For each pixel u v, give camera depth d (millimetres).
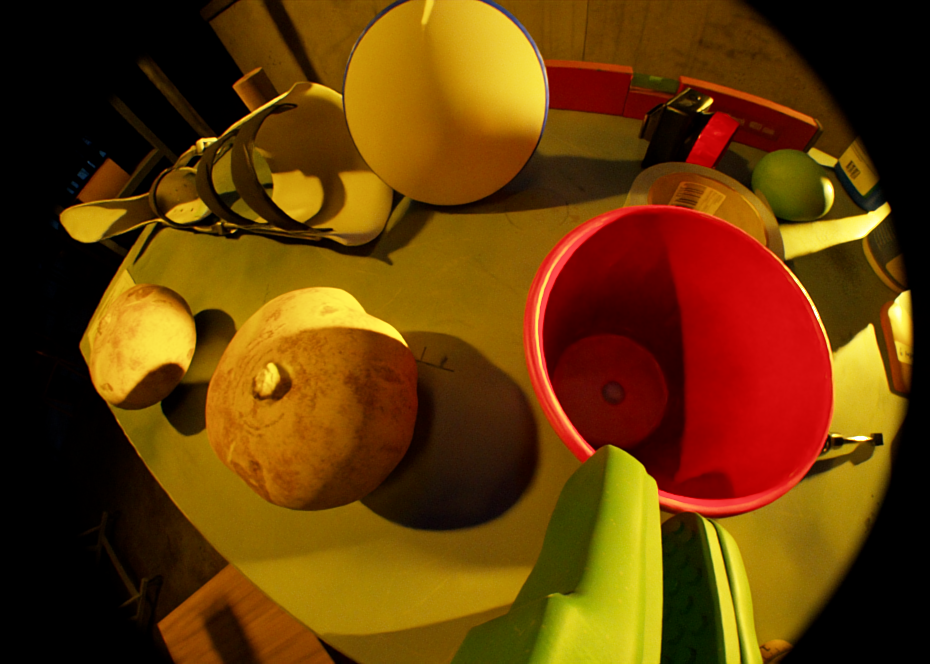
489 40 127
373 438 108
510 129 169
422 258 220
